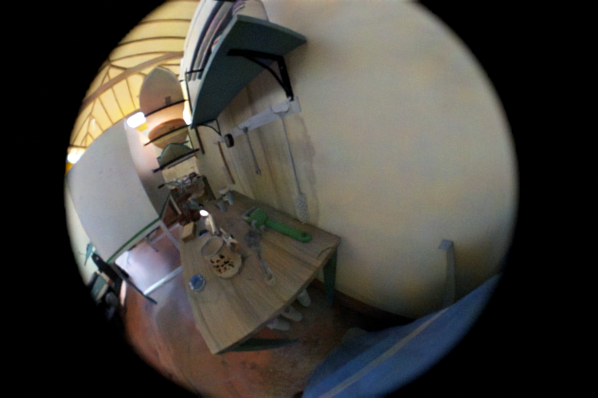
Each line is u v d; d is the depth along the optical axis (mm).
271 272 260
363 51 101
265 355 361
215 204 682
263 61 192
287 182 402
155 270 1007
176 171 2563
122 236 406
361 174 227
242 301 201
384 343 70
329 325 534
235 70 195
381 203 220
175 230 1984
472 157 54
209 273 273
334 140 232
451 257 92
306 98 221
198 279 247
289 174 377
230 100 388
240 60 162
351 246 336
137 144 622
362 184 234
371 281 339
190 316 566
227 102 397
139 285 643
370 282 345
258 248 331
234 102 390
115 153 324
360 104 163
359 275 372
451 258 90
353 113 180
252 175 555
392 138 155
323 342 424
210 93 259
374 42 79
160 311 468
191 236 415
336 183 279
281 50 161
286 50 163
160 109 668
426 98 83
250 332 137
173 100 722
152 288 565
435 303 133
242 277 261
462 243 87
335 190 290
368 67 116
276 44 136
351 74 141
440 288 127
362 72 128
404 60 70
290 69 200
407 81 90
